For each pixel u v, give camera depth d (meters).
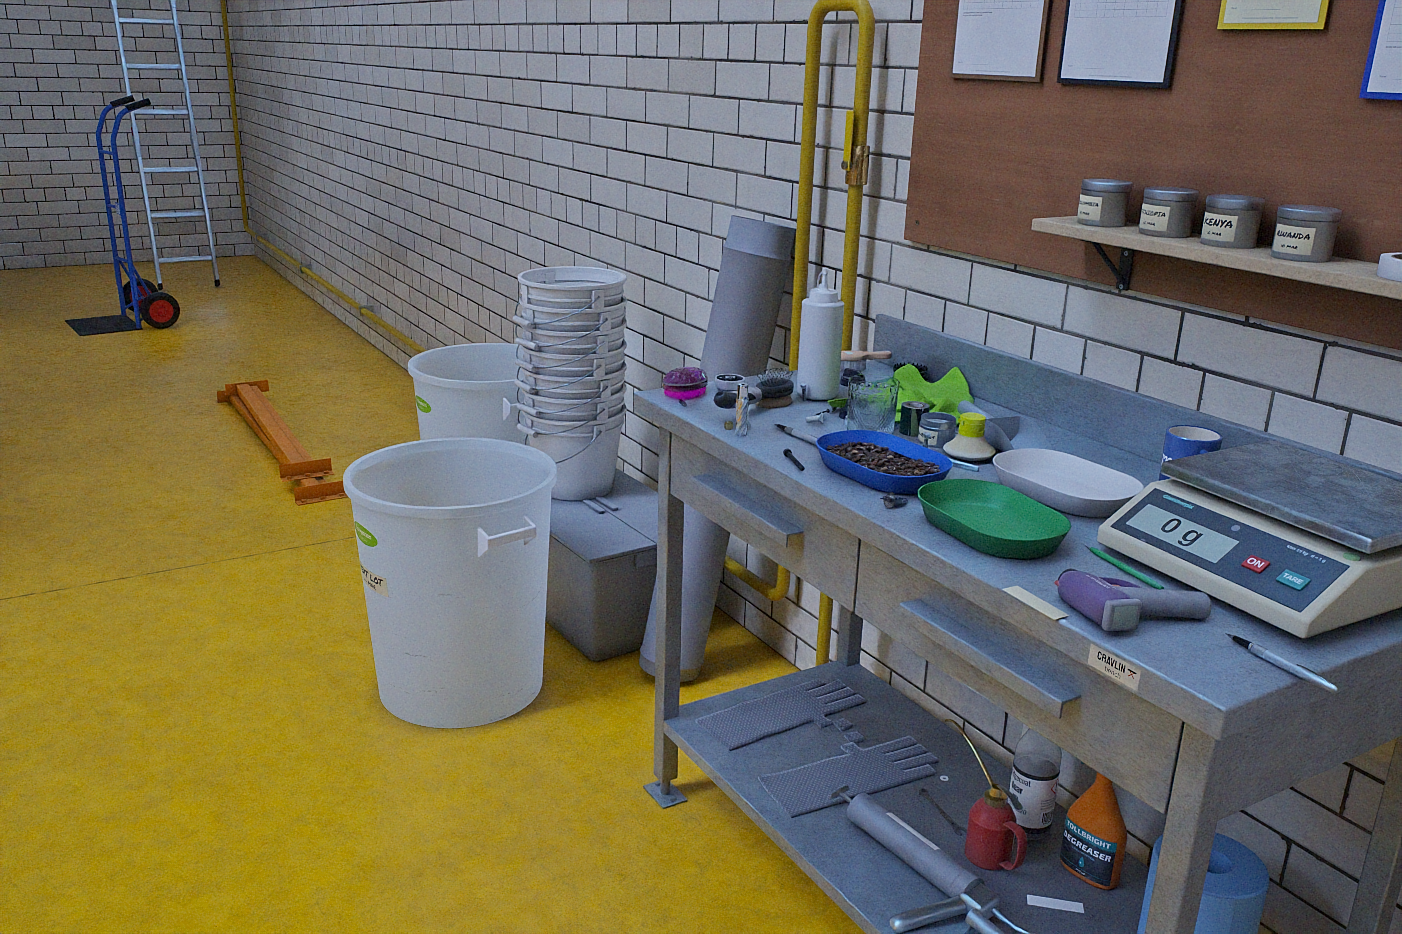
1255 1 1.683
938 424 1.953
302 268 7.068
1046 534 1.608
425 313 5.332
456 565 2.582
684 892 2.238
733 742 2.356
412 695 2.727
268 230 8.078
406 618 2.645
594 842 2.371
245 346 6.090
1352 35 1.584
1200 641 1.333
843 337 2.581
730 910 2.195
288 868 2.272
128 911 2.149
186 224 8.346
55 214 7.912
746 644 3.180
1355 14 1.576
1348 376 1.679
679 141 3.178
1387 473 1.600
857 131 2.434
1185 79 1.811
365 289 6.151
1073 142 2.014
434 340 5.278
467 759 2.634
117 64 7.832
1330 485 1.501
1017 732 2.383
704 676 3.012
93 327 6.364
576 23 3.600
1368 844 1.761
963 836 2.103
